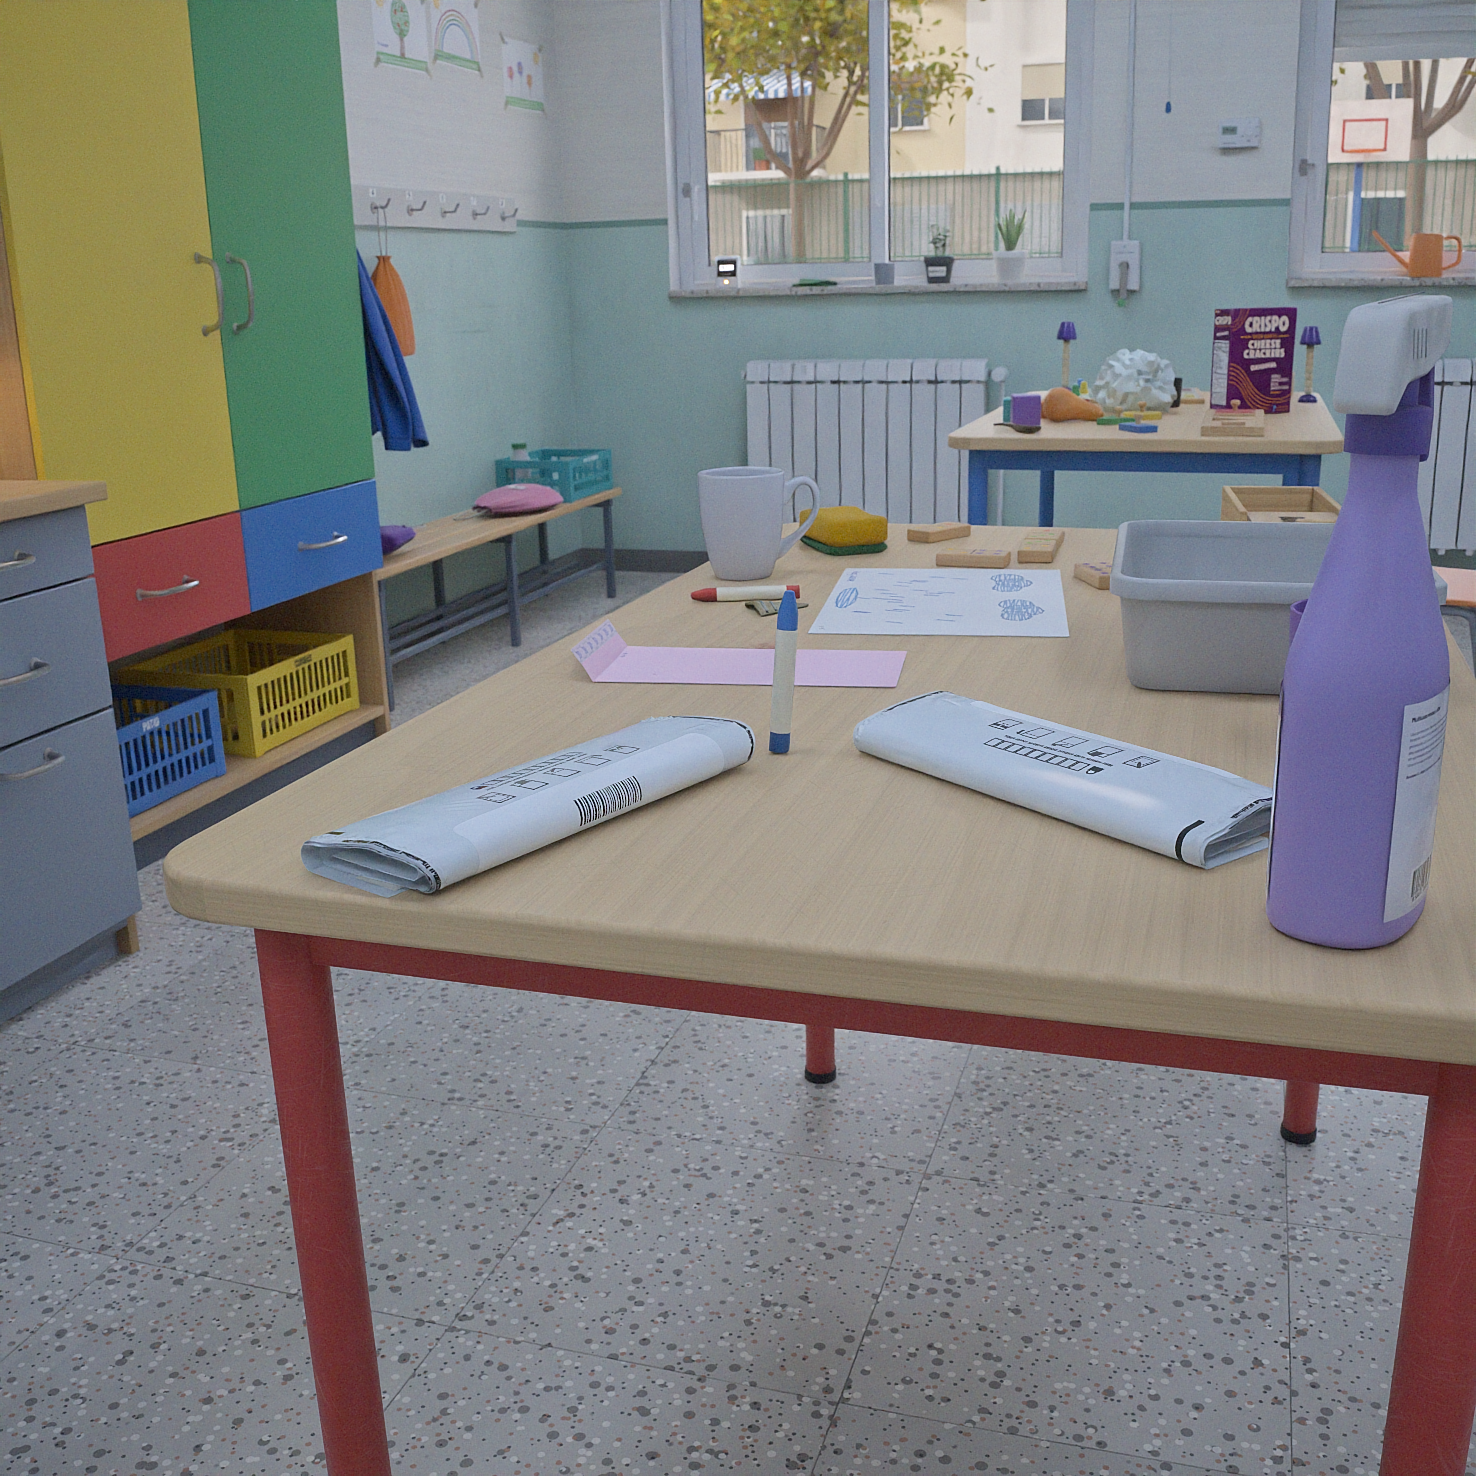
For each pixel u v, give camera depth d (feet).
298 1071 2.739
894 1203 5.647
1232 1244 5.339
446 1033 7.034
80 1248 5.463
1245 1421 4.495
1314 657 2.067
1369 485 2.050
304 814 2.819
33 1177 5.918
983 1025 2.346
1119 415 9.805
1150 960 2.131
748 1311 5.066
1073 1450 4.408
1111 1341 4.866
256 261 9.563
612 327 17.594
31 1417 4.615
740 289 16.917
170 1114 6.372
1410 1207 5.510
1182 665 3.463
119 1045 6.975
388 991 7.472
